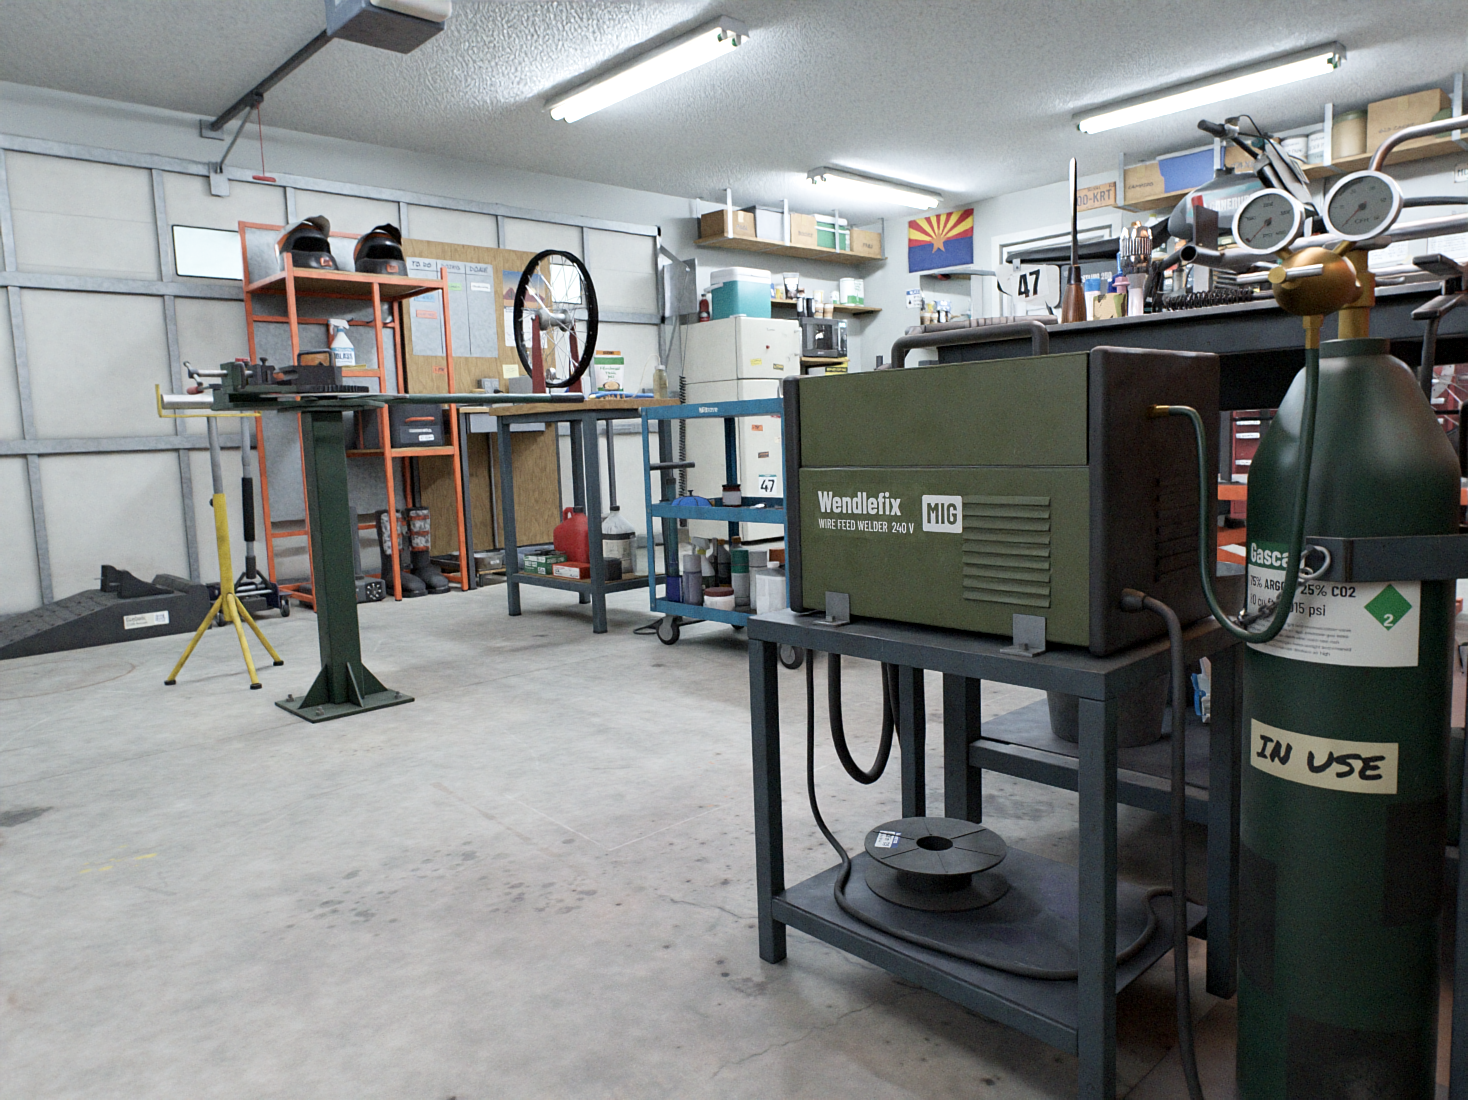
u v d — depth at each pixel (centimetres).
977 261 734.6
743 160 598.0
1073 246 158.5
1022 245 707.3
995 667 110.3
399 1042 127.2
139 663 364.9
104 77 428.3
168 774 237.2
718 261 711.1
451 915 160.9
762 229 692.4
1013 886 141.0
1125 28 417.2
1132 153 615.6
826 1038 124.7
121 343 461.3
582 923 156.6
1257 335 135.7
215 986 142.2
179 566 482.9
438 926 157.4
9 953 154.0
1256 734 100.4
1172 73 474.3
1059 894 138.1
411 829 197.5
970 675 112.8
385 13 328.8
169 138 471.5
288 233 463.4
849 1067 118.8
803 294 748.2
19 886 178.1
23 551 440.0
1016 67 458.0
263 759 245.9
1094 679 101.8
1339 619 92.3
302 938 155.2
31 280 434.0
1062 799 200.2
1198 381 117.3
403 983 141.1
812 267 777.9
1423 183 533.7
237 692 315.3
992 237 722.9
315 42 386.0
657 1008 132.6
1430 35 438.2
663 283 677.9
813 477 133.1
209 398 321.9
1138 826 185.6
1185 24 415.6
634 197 657.8
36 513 440.8
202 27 381.8
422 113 490.9
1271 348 134.7
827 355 734.8
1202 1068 113.1
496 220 588.4
